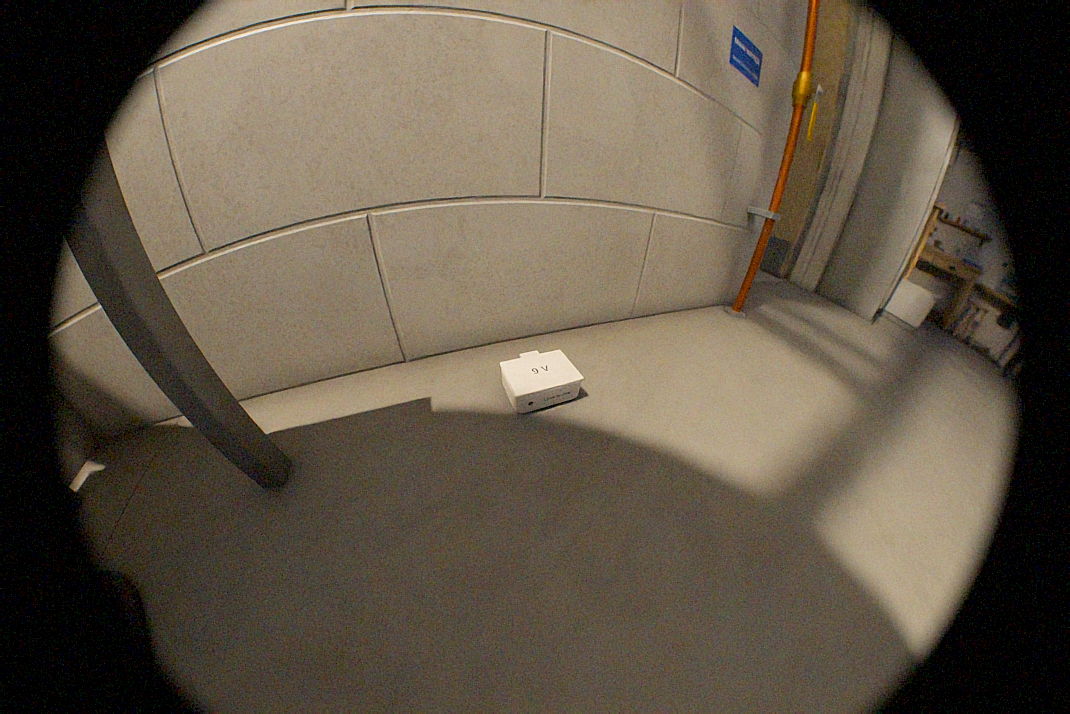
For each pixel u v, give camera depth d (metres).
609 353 0.373
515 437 0.248
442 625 0.117
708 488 0.199
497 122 0.210
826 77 0.433
